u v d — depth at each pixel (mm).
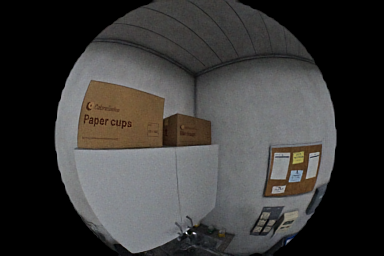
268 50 367
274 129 523
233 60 685
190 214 448
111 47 203
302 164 311
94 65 163
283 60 335
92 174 124
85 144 119
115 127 218
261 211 480
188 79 937
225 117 794
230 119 764
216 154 709
